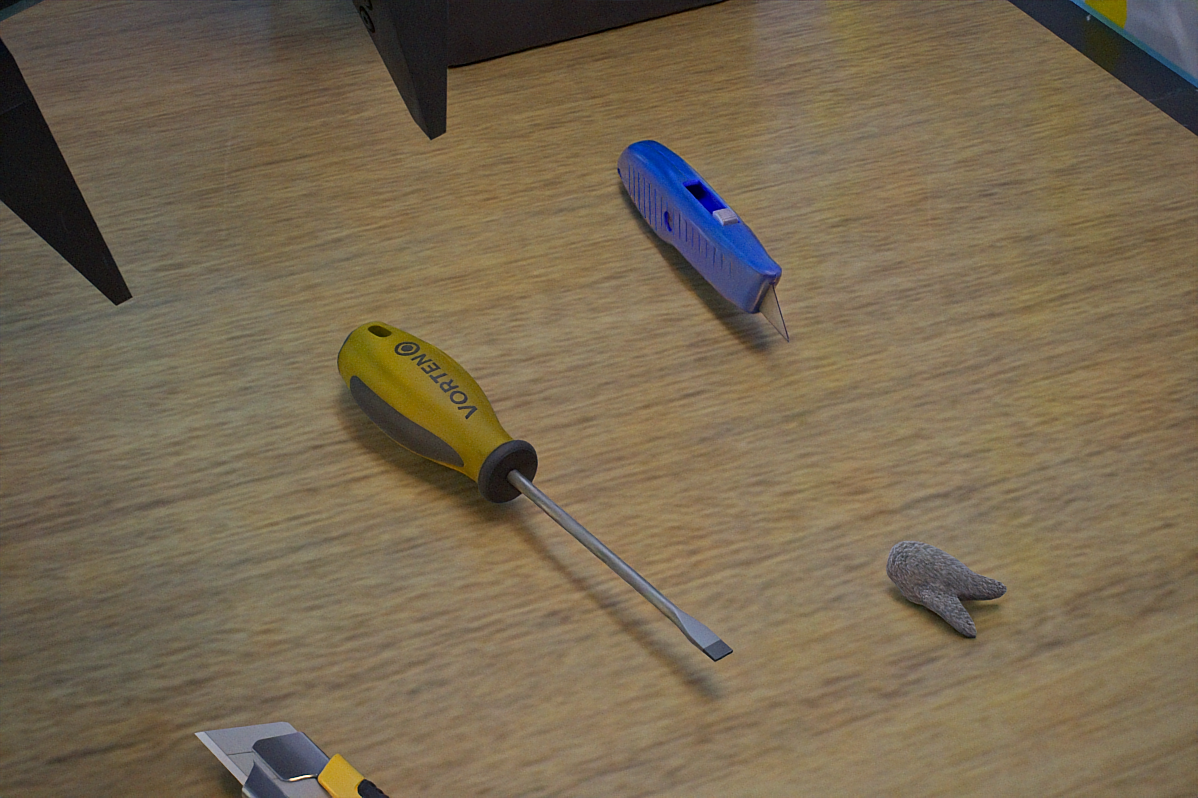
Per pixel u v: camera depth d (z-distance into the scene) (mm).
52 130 988
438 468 787
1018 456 797
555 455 794
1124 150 985
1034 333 863
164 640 710
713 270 859
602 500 773
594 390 827
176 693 690
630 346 852
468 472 759
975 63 1054
